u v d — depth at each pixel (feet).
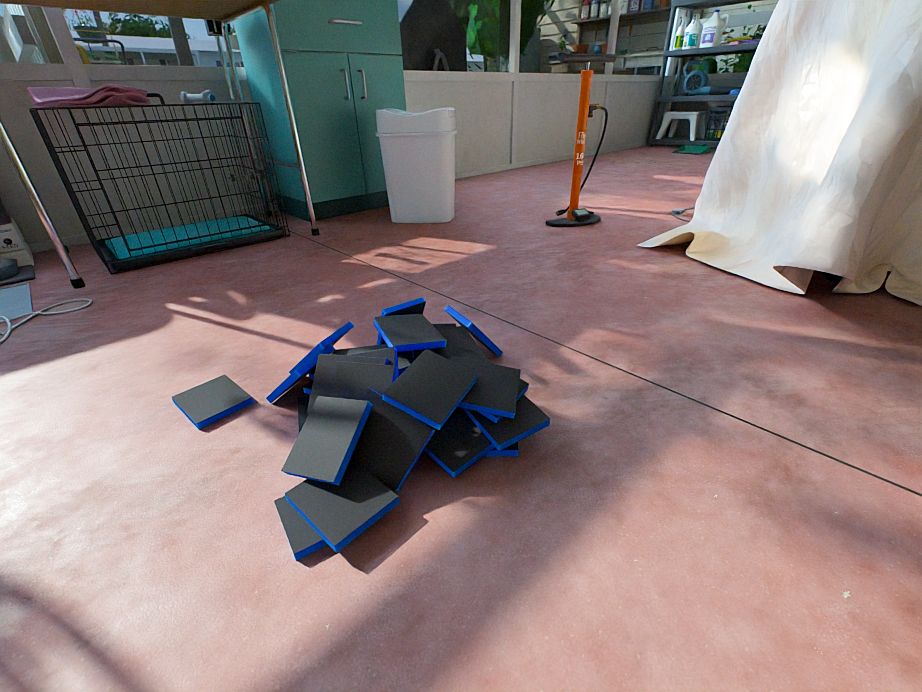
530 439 2.287
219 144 6.503
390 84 6.442
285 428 2.414
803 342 3.089
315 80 5.725
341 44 5.788
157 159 6.068
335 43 5.733
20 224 5.380
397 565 1.687
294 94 5.614
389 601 1.567
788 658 1.379
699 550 1.710
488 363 2.389
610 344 3.132
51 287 4.418
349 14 5.725
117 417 2.537
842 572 1.618
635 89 13.348
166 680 1.369
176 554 1.752
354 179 6.580
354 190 6.643
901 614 1.485
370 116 6.405
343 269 4.671
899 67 2.855
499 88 9.738
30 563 1.734
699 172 9.653
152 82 5.750
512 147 10.569
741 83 13.324
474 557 1.708
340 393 2.200
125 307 3.929
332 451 1.950
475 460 2.100
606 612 1.515
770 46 4.570
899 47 2.900
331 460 1.923
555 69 18.512
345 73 5.835
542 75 10.408
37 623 1.530
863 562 1.650
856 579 1.594
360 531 1.757
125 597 1.604
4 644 1.473
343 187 6.506
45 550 1.783
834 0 4.061
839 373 2.743
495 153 10.343
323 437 2.018
